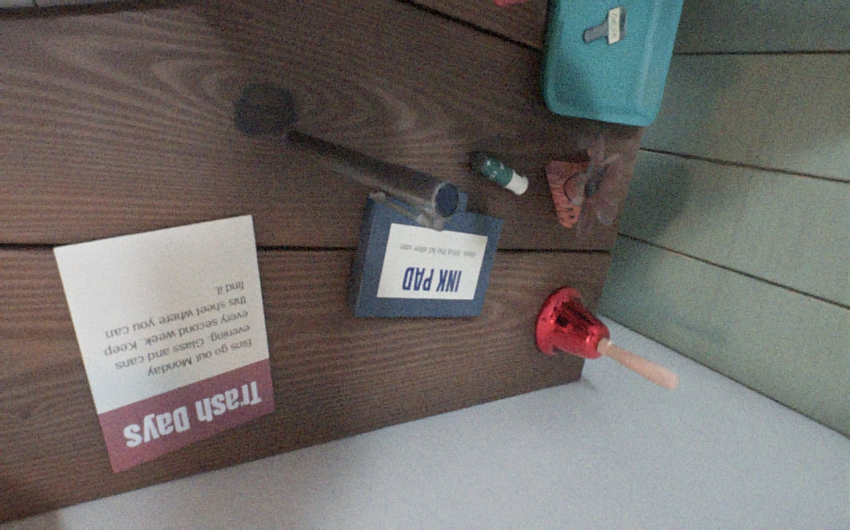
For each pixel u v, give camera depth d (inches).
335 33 10.39
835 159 20.03
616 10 14.77
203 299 10.23
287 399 12.20
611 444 16.03
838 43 19.95
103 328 9.30
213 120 9.50
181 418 10.67
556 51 12.98
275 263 11.03
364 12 10.63
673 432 17.53
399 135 11.97
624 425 17.36
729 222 23.35
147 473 10.67
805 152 20.86
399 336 13.74
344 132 11.13
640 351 24.69
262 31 9.57
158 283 9.64
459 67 12.43
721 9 23.65
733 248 23.20
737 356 23.03
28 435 9.16
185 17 8.78
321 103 10.64
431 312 13.26
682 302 25.17
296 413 12.47
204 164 9.63
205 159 9.61
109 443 9.95
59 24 7.83
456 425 15.42
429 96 12.16
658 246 26.50
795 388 21.14
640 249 27.10
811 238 20.70
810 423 20.36
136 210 9.17
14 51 7.61
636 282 27.29
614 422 17.43
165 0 8.54
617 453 15.60
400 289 12.41
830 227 20.17
